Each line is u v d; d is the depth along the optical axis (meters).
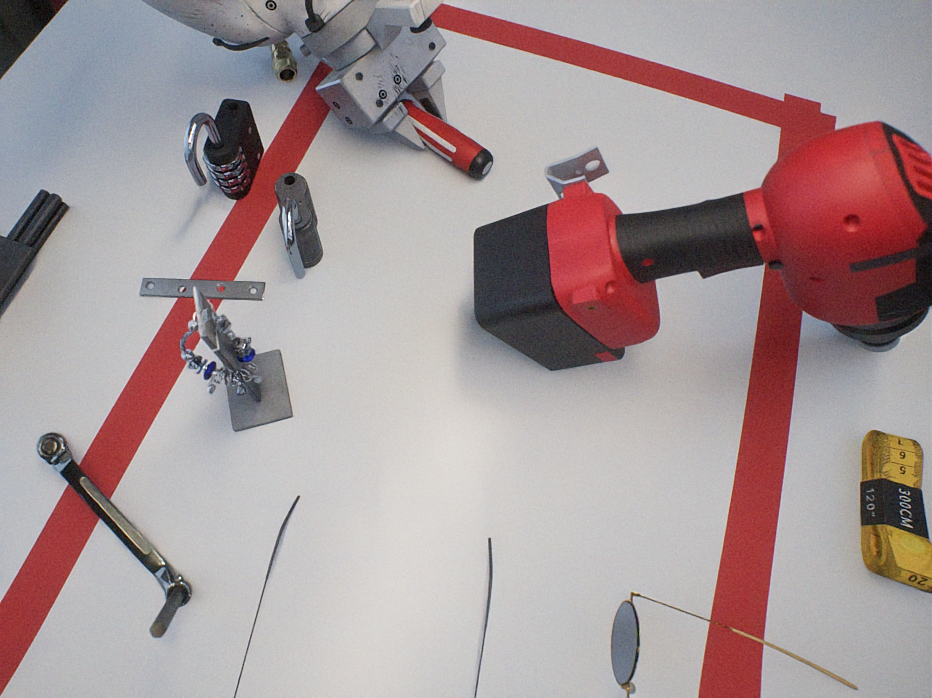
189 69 0.602
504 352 0.472
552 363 0.442
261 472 0.439
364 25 0.462
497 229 0.399
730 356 0.467
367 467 0.438
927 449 0.434
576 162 0.380
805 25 0.612
